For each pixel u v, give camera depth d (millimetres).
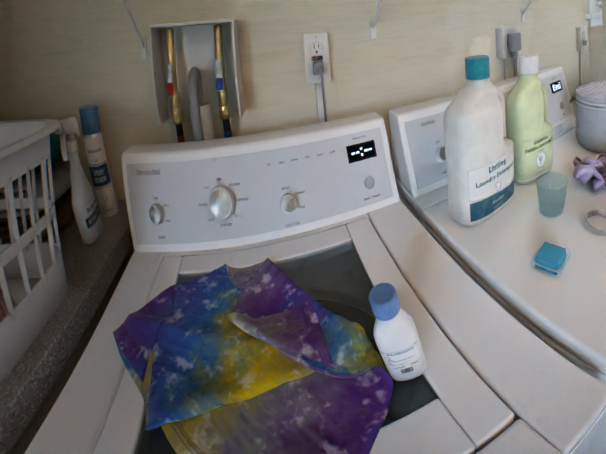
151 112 464
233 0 628
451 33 1042
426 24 982
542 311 320
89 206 202
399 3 925
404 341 231
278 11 703
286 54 712
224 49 605
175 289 236
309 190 534
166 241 310
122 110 401
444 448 149
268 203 476
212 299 262
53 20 239
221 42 565
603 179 606
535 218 534
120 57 409
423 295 370
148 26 473
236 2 633
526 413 182
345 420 166
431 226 569
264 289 325
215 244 380
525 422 174
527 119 662
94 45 349
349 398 195
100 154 295
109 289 167
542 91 728
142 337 119
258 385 163
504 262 429
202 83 562
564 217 519
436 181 692
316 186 545
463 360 259
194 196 386
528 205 581
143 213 295
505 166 584
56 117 226
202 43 568
